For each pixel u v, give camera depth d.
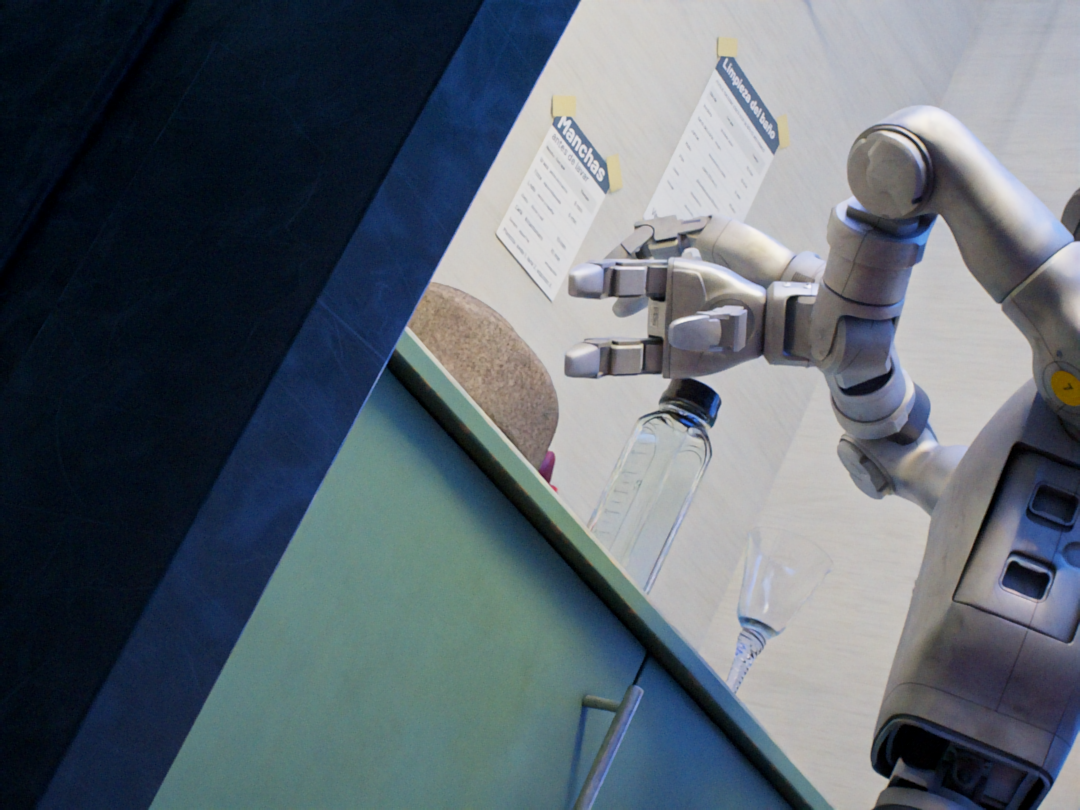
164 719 0.638
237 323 0.679
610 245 2.180
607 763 1.494
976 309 2.428
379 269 0.690
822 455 2.418
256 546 0.661
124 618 0.629
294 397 0.666
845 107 2.480
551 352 2.125
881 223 1.555
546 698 1.503
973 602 1.473
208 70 0.762
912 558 2.281
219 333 0.680
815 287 1.645
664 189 2.237
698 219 1.853
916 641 1.492
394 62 0.717
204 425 0.660
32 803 0.604
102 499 0.662
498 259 2.056
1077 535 1.491
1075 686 1.455
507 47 0.727
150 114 0.785
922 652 1.482
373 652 1.371
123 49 0.804
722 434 2.350
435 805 1.426
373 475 1.358
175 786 1.256
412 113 0.698
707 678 1.622
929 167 1.501
